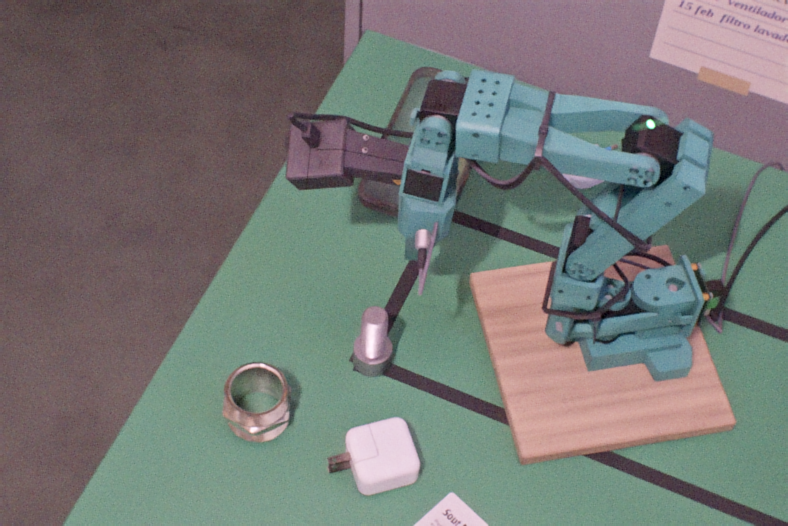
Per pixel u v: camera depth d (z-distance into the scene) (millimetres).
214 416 1042
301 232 1144
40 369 1891
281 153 2129
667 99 1365
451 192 939
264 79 2215
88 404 1864
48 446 1825
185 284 1982
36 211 2044
